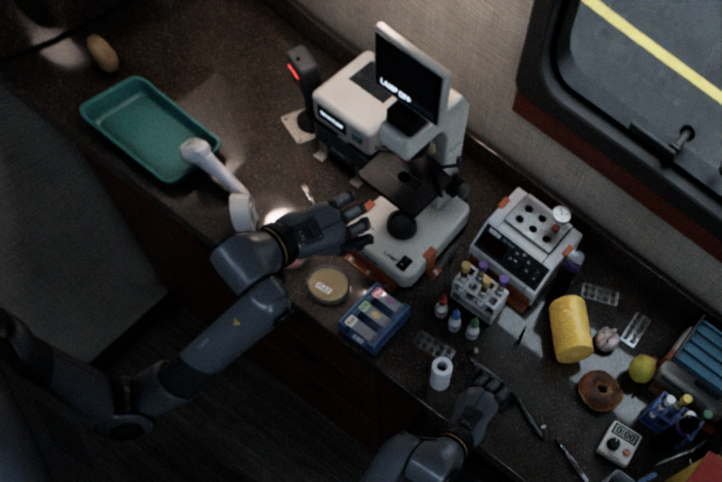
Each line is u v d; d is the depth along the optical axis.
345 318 1.195
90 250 1.633
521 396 1.254
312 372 1.652
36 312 1.616
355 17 1.301
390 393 1.539
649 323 1.363
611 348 1.307
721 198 1.144
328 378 1.602
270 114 1.339
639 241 1.316
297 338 1.493
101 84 1.280
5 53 1.246
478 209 1.366
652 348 1.345
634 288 1.382
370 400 1.526
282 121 1.337
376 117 1.206
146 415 0.925
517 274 1.268
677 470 1.270
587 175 1.261
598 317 1.343
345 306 1.238
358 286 1.256
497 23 1.105
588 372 1.273
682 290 1.333
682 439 1.181
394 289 1.267
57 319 1.689
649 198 1.205
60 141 1.396
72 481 0.650
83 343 1.836
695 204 1.147
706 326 1.268
